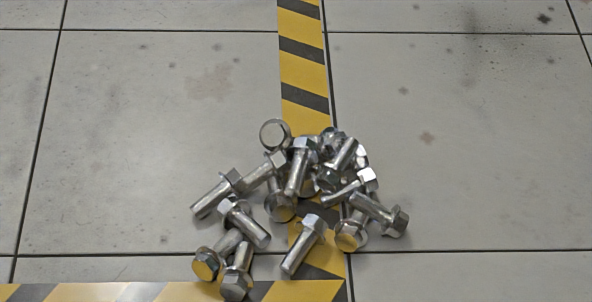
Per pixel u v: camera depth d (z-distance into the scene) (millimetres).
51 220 755
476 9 975
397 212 741
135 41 911
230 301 710
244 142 826
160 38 916
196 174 797
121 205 769
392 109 865
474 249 759
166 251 740
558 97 889
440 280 735
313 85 880
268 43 920
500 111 871
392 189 797
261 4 961
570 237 772
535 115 870
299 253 724
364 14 959
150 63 890
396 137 840
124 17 934
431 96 880
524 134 852
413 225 772
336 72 896
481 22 960
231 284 688
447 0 983
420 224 773
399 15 961
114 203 770
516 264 750
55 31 914
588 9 985
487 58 922
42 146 809
